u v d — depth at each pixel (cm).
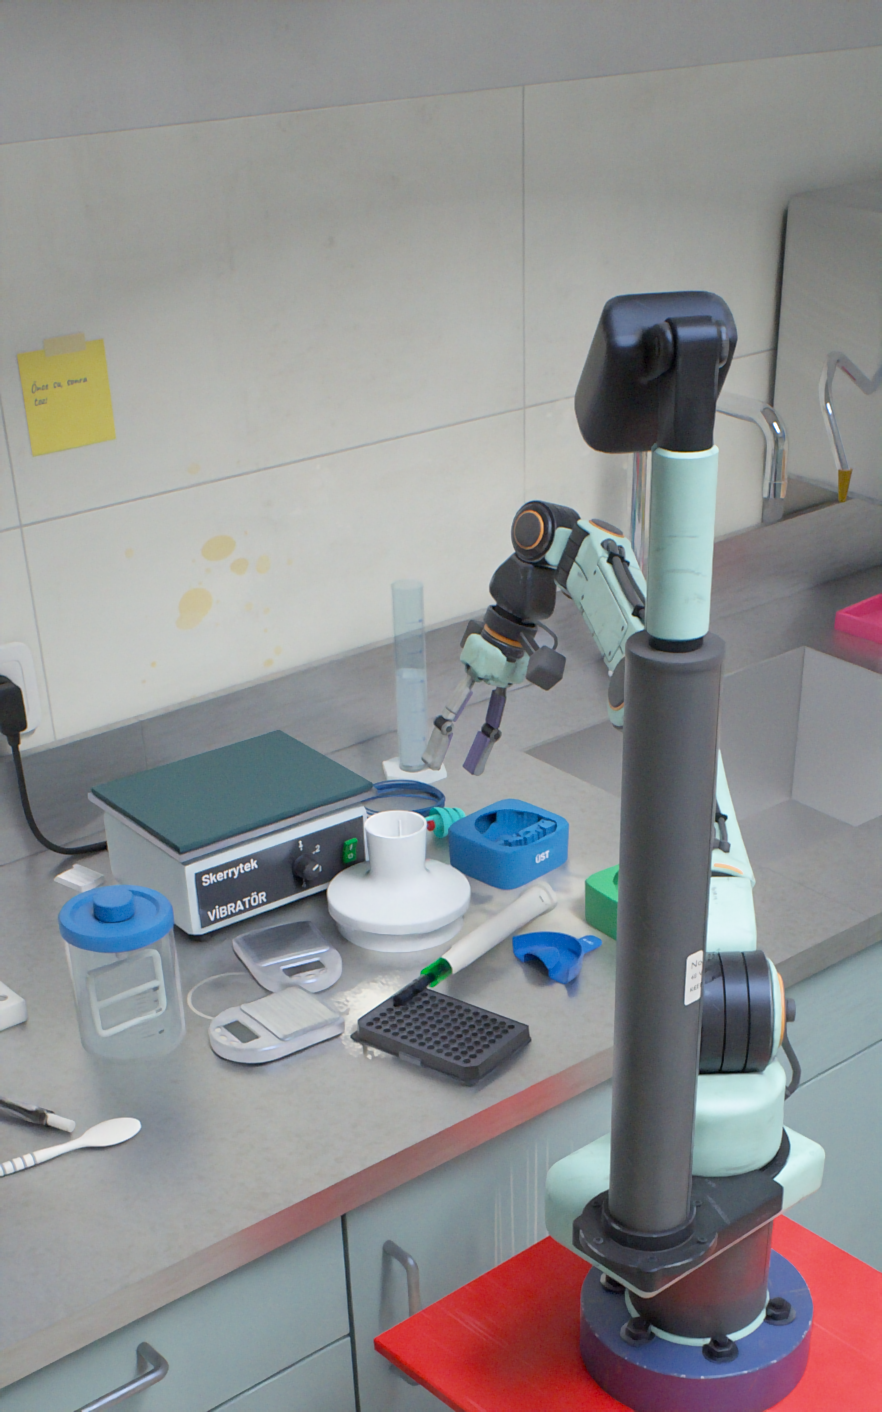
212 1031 155.7
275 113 167.7
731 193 207.8
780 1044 122.6
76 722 182.0
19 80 151.7
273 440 182.6
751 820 235.8
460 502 201.6
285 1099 150.5
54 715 180.0
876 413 213.7
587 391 94.5
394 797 194.3
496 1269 147.5
